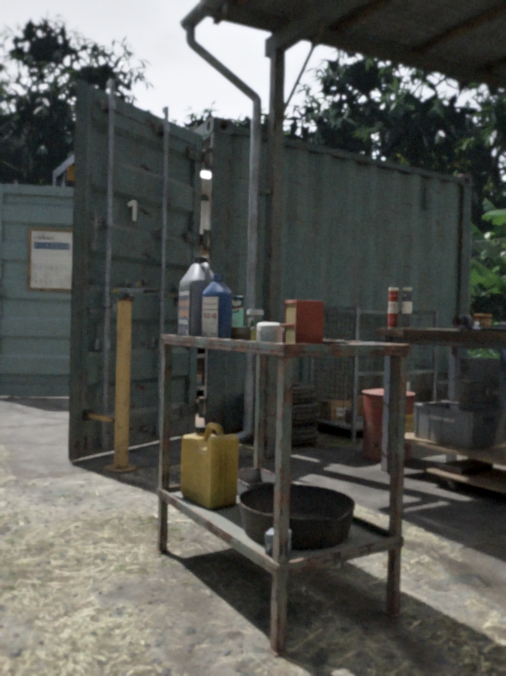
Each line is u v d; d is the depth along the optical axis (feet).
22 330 20.858
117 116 12.370
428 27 13.497
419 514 9.042
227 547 7.548
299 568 5.203
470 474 10.410
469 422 10.465
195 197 14.561
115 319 12.542
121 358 11.190
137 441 13.149
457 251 19.788
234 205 15.192
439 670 4.939
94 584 6.392
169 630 5.481
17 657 4.980
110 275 12.063
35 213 20.829
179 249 14.153
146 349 13.453
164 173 13.345
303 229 16.282
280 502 5.088
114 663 4.931
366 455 12.707
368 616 5.847
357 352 5.482
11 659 4.949
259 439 8.007
